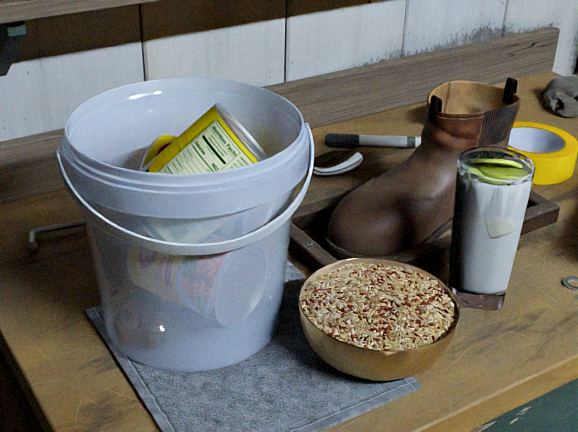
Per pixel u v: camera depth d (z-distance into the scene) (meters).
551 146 1.110
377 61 1.219
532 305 0.836
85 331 0.785
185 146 0.652
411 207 0.884
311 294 0.753
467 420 0.719
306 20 1.122
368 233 0.872
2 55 0.850
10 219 0.954
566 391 0.817
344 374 0.736
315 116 1.174
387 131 1.180
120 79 1.017
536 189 1.043
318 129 1.181
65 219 0.957
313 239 0.932
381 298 0.737
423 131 0.923
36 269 0.870
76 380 0.728
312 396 0.711
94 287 0.845
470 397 0.720
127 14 0.984
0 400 1.059
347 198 0.904
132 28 0.995
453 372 0.747
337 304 0.731
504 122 0.896
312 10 1.120
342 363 0.706
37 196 1.001
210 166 0.643
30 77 0.957
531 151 1.131
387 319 0.716
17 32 0.804
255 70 1.114
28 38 0.936
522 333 0.797
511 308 0.831
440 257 0.887
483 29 1.303
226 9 1.051
